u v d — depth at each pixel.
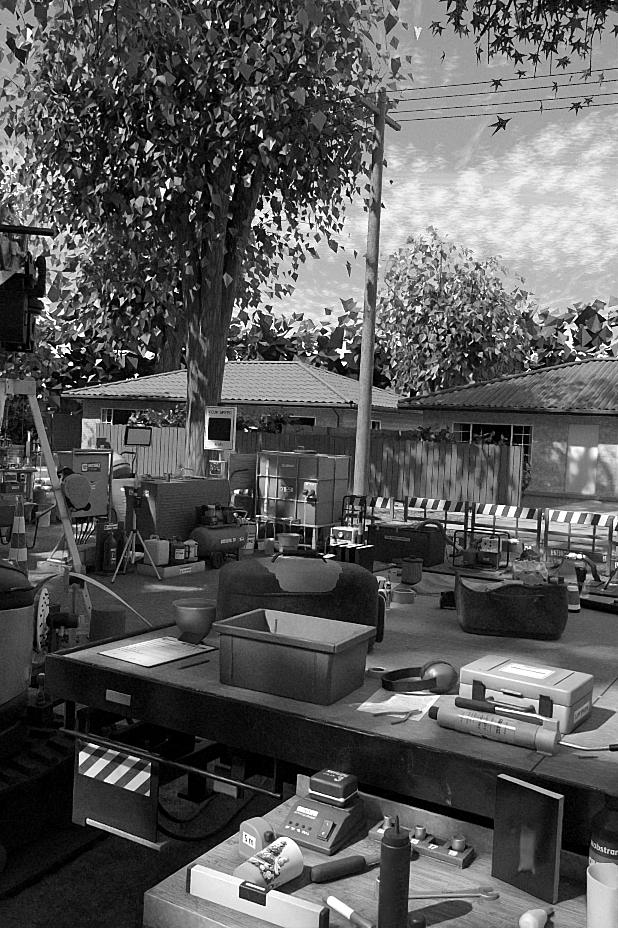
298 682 2.315
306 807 1.956
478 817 2.737
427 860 1.854
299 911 1.564
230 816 3.741
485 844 1.901
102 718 2.666
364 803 2.051
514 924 1.627
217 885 1.646
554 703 2.166
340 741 2.097
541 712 2.177
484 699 2.272
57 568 9.391
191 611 2.910
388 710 2.274
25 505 10.847
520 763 1.950
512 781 1.769
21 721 3.143
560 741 2.008
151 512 10.056
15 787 3.037
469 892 1.720
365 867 1.811
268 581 2.720
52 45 7.492
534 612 3.124
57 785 3.390
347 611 2.780
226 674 2.422
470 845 1.918
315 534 11.493
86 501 6.555
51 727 3.513
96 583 5.584
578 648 3.056
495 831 1.795
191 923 1.617
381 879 1.583
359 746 2.071
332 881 1.749
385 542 11.367
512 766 1.930
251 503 12.690
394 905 1.569
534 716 2.038
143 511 10.118
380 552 11.405
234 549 10.654
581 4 5.522
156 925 1.661
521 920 1.583
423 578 4.367
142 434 9.190
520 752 2.018
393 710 2.276
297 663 2.313
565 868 1.812
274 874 1.676
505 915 1.656
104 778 2.584
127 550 9.615
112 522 9.614
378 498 12.356
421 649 2.933
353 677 2.406
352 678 2.401
